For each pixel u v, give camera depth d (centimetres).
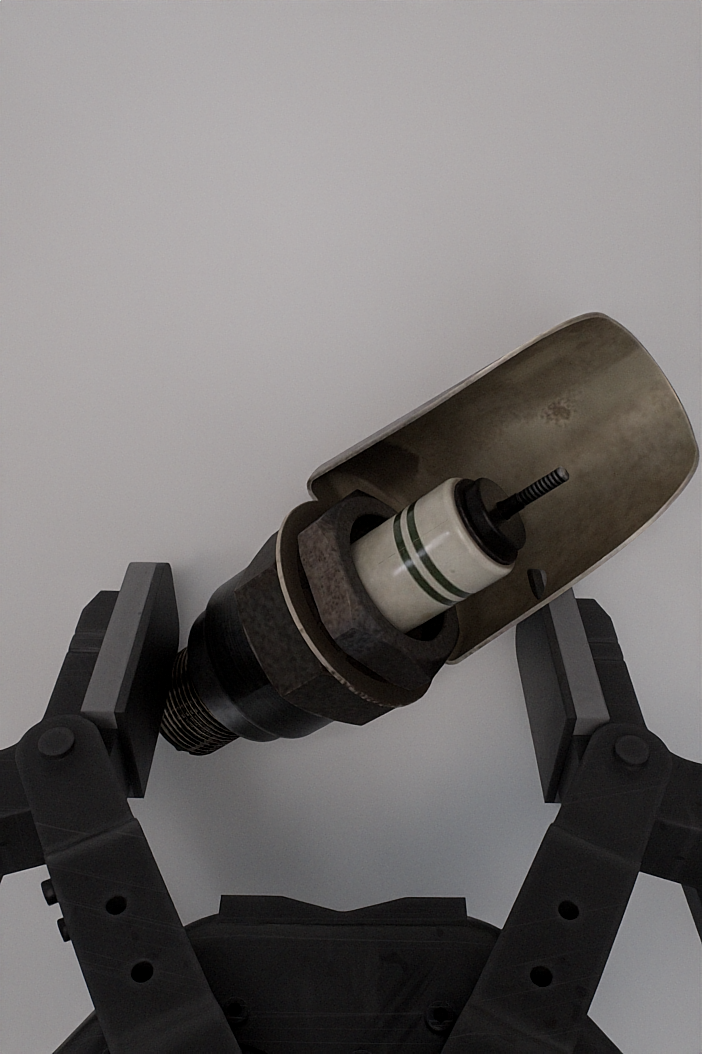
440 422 15.9
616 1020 19.6
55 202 16.8
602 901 10.1
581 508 15.7
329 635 13.5
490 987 9.3
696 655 18.5
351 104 16.8
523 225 17.2
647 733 12.8
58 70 16.4
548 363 14.9
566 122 17.0
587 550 15.1
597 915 10.0
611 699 13.9
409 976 10.0
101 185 16.8
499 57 16.8
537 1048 8.6
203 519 17.7
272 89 16.7
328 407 17.5
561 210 17.2
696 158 17.2
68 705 13.5
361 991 9.8
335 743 18.4
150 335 17.2
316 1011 9.6
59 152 16.6
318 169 16.9
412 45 16.7
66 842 11.1
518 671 18.4
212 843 18.5
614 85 17.0
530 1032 8.9
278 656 13.9
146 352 17.2
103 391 17.3
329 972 10.0
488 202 17.2
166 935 9.7
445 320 17.4
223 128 16.7
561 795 14.0
